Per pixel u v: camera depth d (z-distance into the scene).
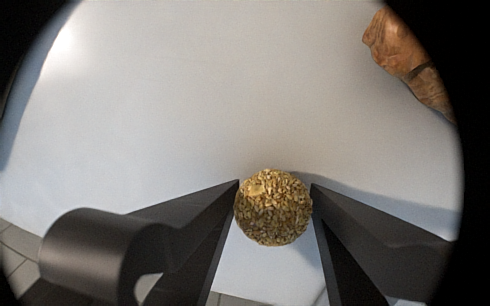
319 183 0.097
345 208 0.062
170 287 0.066
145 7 0.078
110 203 0.122
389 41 0.052
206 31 0.079
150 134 0.100
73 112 0.102
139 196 0.116
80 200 0.125
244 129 0.093
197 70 0.086
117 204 0.121
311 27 0.073
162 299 0.064
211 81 0.087
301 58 0.078
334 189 0.097
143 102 0.095
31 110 0.105
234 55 0.081
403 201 0.094
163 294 0.065
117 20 0.081
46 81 0.097
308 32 0.074
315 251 0.113
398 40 0.050
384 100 0.078
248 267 0.125
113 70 0.090
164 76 0.089
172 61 0.086
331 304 0.064
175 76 0.088
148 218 0.053
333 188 0.097
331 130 0.087
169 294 0.065
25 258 0.273
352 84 0.078
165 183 0.110
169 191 0.112
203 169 0.104
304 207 0.075
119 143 0.105
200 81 0.087
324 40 0.074
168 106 0.094
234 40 0.079
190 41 0.081
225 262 0.126
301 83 0.082
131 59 0.087
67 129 0.106
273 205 0.072
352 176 0.093
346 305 0.056
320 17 0.071
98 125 0.103
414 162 0.086
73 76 0.094
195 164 0.103
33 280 0.246
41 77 0.096
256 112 0.089
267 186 0.075
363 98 0.080
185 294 0.064
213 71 0.085
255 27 0.076
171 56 0.085
